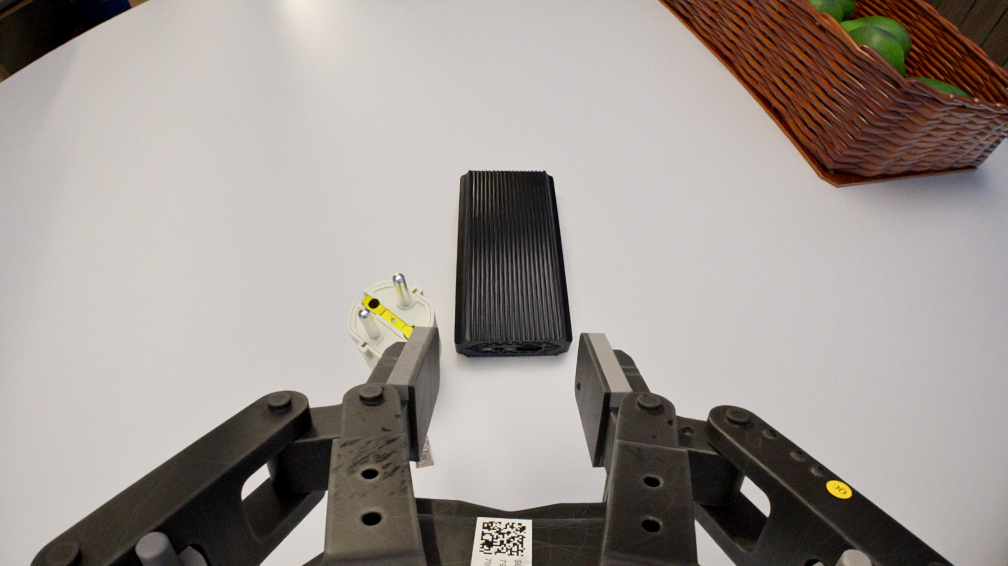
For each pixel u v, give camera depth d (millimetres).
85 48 416
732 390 229
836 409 225
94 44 419
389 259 262
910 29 400
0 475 170
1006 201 349
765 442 77
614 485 60
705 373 234
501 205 259
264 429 75
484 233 248
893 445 213
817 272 275
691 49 416
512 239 245
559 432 215
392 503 55
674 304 256
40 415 193
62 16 1513
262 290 246
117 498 52
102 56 400
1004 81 300
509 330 218
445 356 233
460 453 207
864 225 303
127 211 274
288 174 295
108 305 234
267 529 74
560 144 321
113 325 227
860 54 254
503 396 223
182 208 277
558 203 290
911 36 401
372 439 68
